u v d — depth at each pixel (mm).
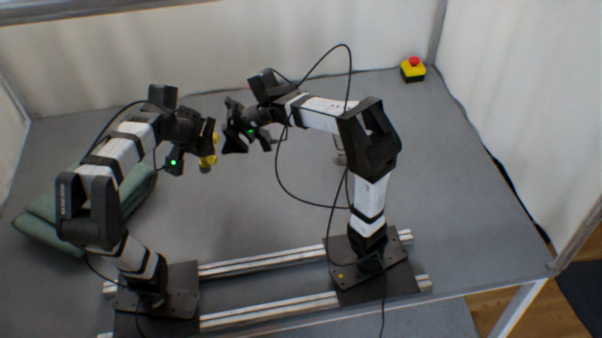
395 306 1144
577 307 1969
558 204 1168
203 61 1606
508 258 1194
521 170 1301
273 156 1465
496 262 1187
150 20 1450
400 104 1614
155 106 981
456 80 1592
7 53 1450
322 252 1188
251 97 1666
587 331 1909
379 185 922
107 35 1461
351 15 1578
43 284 1187
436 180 1377
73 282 1188
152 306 1057
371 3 1557
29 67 1503
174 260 1222
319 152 1470
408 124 1544
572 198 1114
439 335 1687
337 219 1294
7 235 1293
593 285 2039
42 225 1221
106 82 1591
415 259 1201
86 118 1618
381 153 858
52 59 1497
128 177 1325
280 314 1088
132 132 889
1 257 1246
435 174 1393
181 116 1115
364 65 1742
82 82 1565
